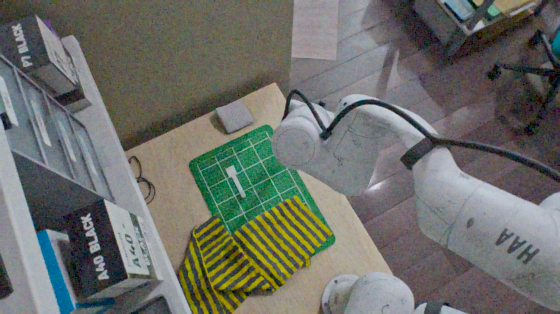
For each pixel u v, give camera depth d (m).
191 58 0.815
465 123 1.816
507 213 0.353
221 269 0.837
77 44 0.577
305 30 1.998
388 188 1.693
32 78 0.441
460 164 1.739
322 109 0.596
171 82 0.853
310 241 0.868
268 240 0.864
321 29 2.002
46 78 0.451
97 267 0.346
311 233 0.876
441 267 1.572
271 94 1.019
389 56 1.949
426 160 0.405
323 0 2.073
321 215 0.898
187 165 0.942
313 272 0.854
